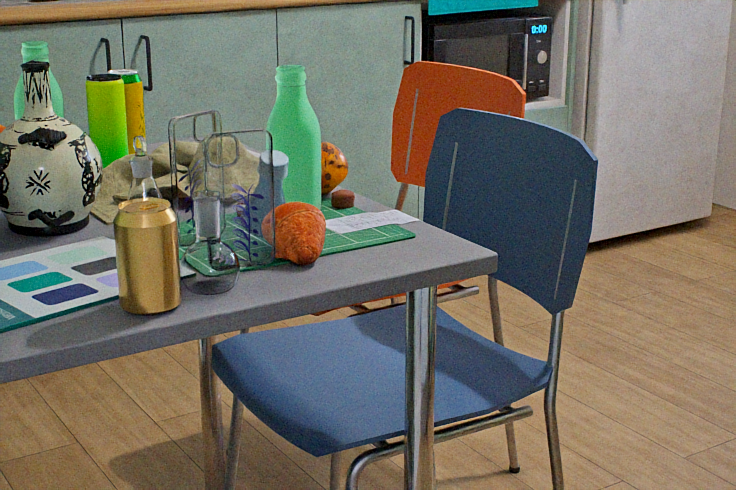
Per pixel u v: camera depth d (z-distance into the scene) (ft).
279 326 10.210
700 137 12.646
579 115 11.910
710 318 10.398
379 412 5.205
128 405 8.659
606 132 11.823
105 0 9.109
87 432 8.231
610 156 11.950
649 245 12.508
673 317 10.422
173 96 9.366
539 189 5.672
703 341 9.874
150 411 8.560
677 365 9.380
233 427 5.992
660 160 12.389
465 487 7.479
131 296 3.839
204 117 9.570
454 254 4.521
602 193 12.032
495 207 5.975
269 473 7.657
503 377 5.601
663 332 10.072
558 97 11.848
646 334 10.028
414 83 7.816
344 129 10.370
